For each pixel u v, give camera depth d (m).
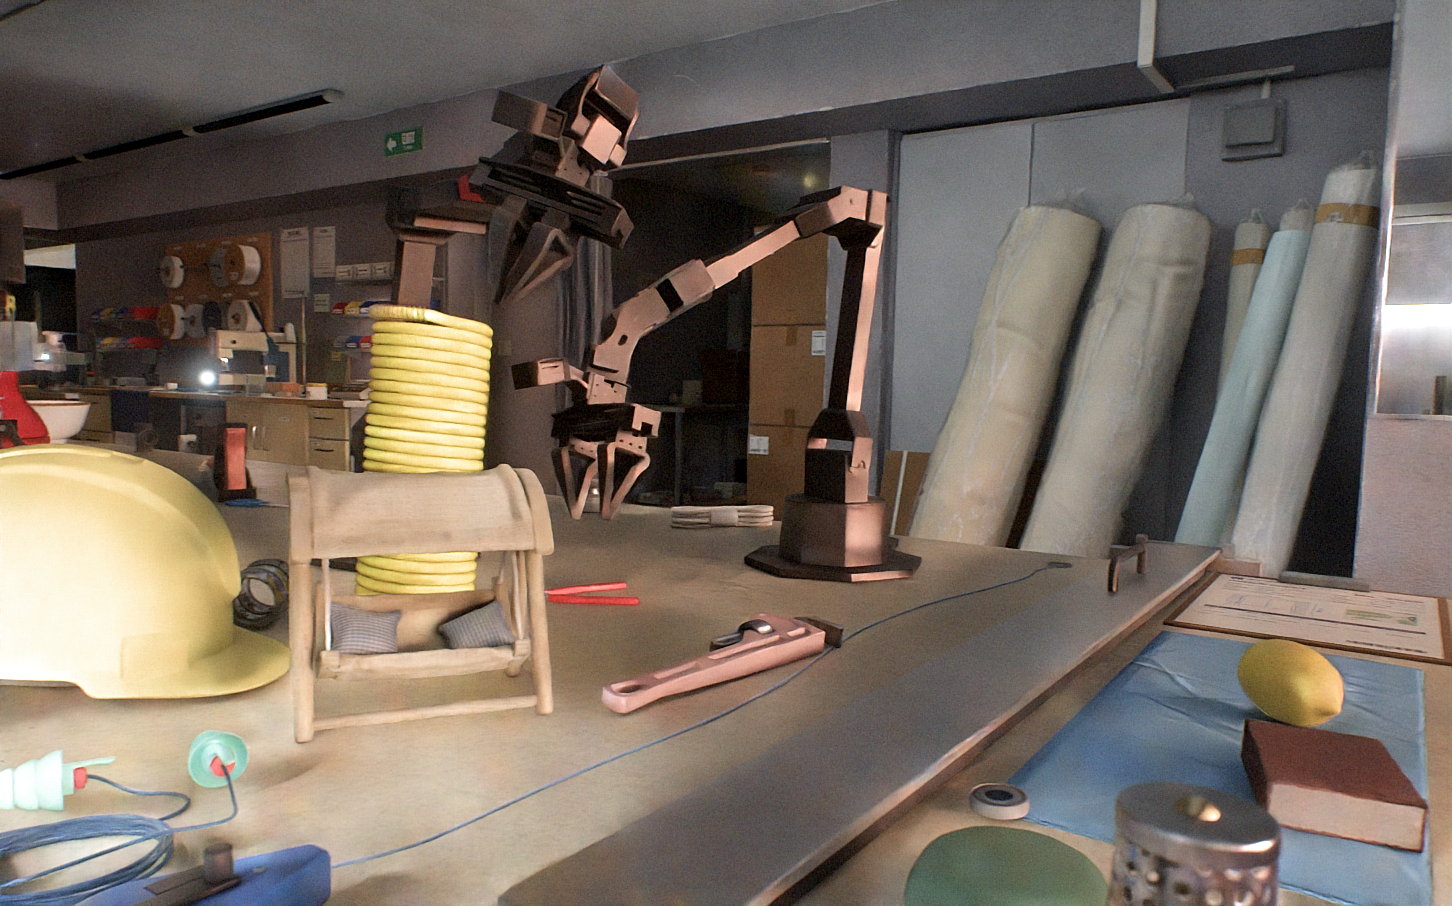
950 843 0.428
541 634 0.692
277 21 3.726
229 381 5.846
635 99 0.922
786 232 1.157
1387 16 2.613
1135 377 3.067
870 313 1.222
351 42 3.952
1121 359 3.100
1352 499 3.079
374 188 5.287
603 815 0.534
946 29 3.298
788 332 4.258
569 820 0.527
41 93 4.780
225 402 5.654
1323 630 0.946
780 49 3.664
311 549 0.621
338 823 0.518
